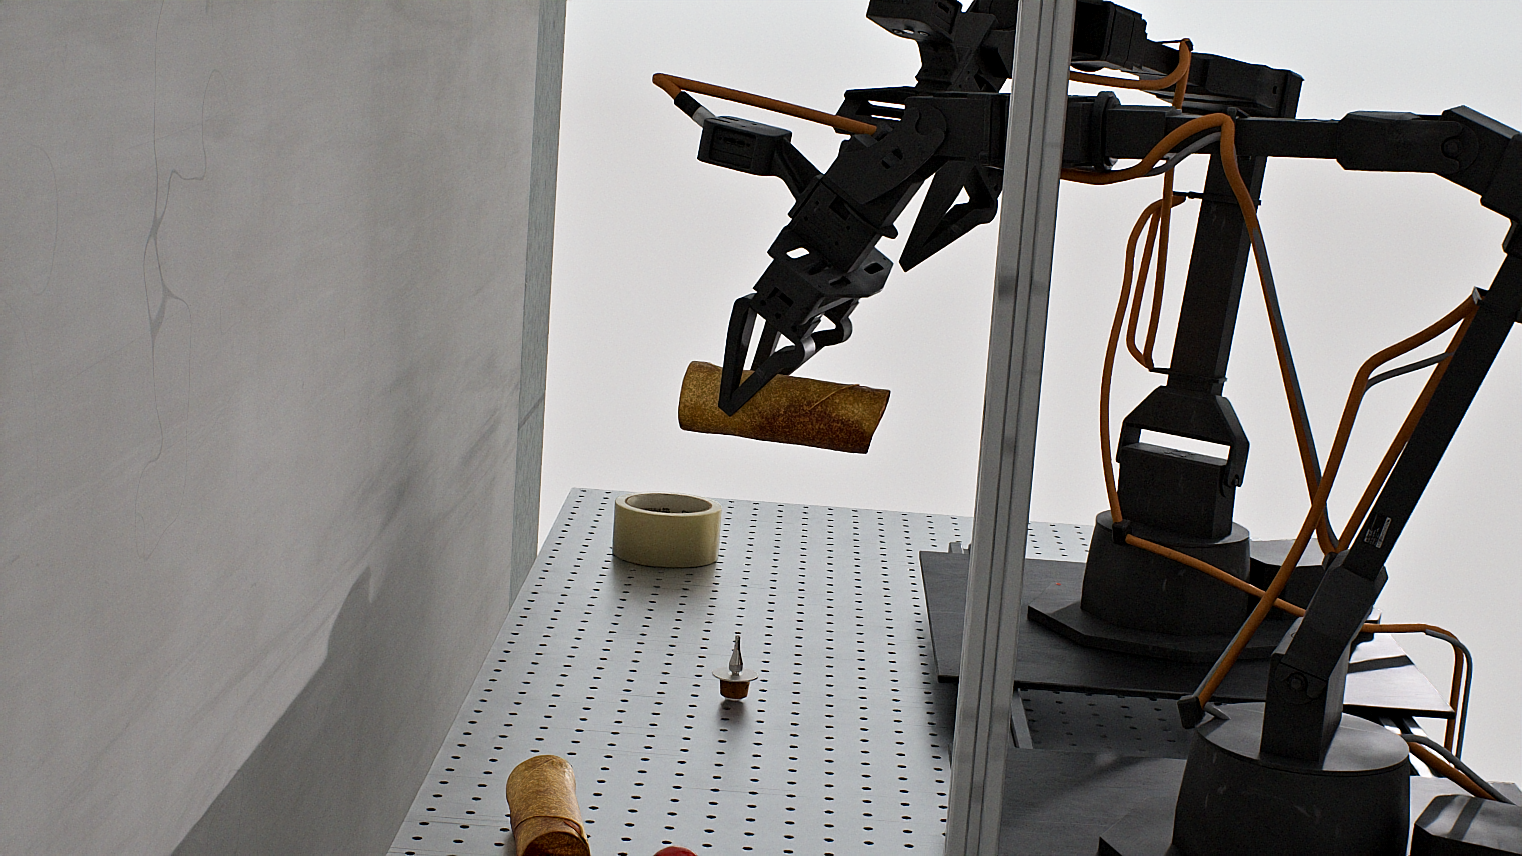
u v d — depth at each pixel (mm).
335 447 1867
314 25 1686
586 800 1514
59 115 1165
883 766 1620
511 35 2608
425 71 2121
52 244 1170
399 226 2058
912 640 1935
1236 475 1850
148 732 1404
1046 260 890
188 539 1461
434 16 2143
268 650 1693
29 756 1193
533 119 2832
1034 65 876
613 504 2344
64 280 1192
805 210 1408
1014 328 900
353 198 1862
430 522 2331
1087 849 1386
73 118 1186
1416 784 1544
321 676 1879
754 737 1662
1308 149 1291
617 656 1833
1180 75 1690
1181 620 1831
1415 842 1307
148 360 1348
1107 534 1861
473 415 2550
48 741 1221
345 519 1926
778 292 1387
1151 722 1760
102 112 1231
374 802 2145
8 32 1086
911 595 2077
